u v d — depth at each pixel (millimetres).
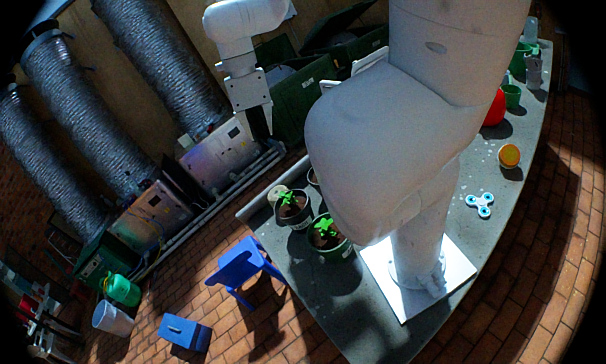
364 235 184
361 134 109
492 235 371
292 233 636
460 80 94
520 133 479
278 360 1075
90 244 2280
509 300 740
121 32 1723
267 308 1348
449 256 388
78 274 1951
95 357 1549
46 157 1736
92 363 1496
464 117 109
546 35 1071
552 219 812
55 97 1508
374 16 2838
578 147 886
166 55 2033
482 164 491
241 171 2663
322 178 156
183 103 2347
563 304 532
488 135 539
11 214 1836
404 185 119
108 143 2057
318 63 2340
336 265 507
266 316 1309
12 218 1861
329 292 468
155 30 1877
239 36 326
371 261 465
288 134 2560
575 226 684
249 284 1542
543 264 724
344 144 114
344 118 113
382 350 337
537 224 863
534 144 431
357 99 113
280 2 272
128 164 2279
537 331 557
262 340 1200
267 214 740
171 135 3137
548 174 972
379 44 2610
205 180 2461
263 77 446
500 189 421
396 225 213
